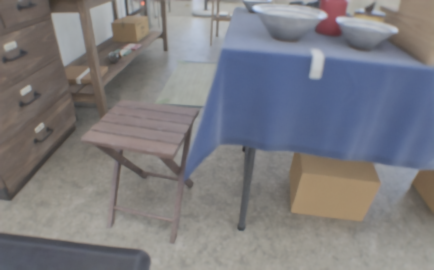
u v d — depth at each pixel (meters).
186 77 2.247
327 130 0.687
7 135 1.050
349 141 0.688
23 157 1.150
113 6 2.605
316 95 0.649
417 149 0.677
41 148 1.267
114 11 2.633
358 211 1.052
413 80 0.598
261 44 0.659
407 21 0.671
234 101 0.685
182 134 0.865
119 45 2.326
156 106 1.010
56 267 0.863
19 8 1.038
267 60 0.619
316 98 0.653
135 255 0.924
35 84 1.186
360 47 0.651
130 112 0.970
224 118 0.707
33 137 1.205
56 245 0.936
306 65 0.615
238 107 0.694
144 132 0.869
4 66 1.002
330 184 1.003
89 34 1.346
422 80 0.593
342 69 0.607
